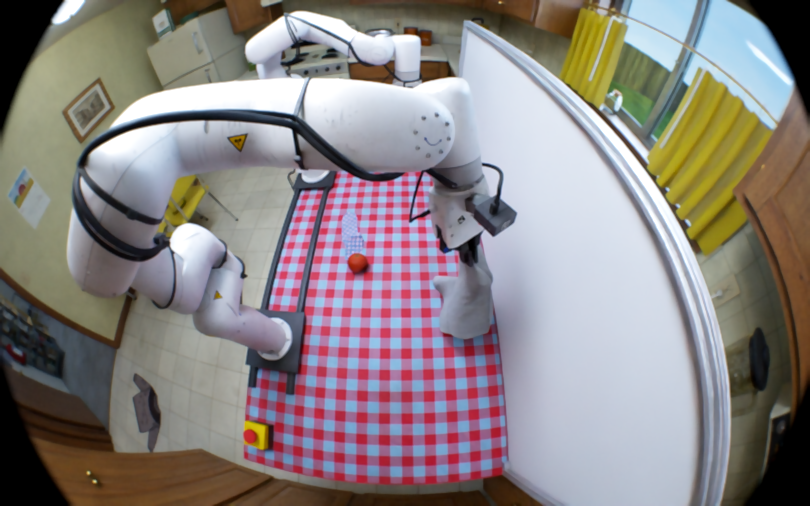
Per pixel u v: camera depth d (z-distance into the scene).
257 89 0.151
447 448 0.497
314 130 0.154
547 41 1.125
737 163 0.227
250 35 1.650
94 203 0.070
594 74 0.754
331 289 0.734
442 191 0.327
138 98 1.166
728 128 0.212
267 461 0.447
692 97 0.302
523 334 0.503
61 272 0.565
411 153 0.195
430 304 0.712
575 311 0.325
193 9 0.990
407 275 0.762
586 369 0.278
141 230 0.110
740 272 0.253
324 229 0.855
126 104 1.039
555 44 1.055
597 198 0.275
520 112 0.478
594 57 0.714
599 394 0.238
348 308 0.703
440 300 0.719
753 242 0.202
